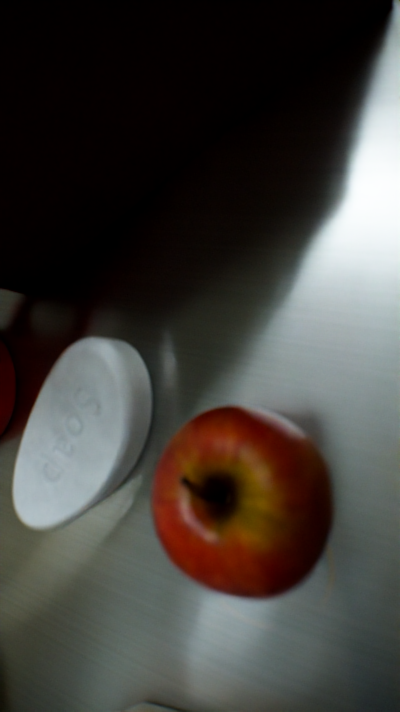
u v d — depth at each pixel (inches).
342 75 5.59
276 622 5.61
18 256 6.31
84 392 5.69
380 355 5.26
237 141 6.14
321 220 5.62
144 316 6.62
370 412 5.28
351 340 5.41
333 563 5.37
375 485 5.22
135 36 3.98
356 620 5.22
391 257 5.26
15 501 5.90
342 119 5.56
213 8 4.11
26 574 7.34
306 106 5.76
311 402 5.57
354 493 5.31
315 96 5.72
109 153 5.31
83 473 5.75
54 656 7.03
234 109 5.77
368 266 5.36
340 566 5.33
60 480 5.84
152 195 6.66
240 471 3.70
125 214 6.81
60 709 6.96
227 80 5.18
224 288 6.12
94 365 5.45
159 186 6.58
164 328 6.47
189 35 4.28
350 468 5.34
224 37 4.53
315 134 5.70
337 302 5.50
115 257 6.88
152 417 6.48
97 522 6.80
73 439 5.86
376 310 5.31
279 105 5.91
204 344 6.20
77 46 3.77
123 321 6.77
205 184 6.31
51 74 3.89
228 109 5.70
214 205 6.24
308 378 5.60
